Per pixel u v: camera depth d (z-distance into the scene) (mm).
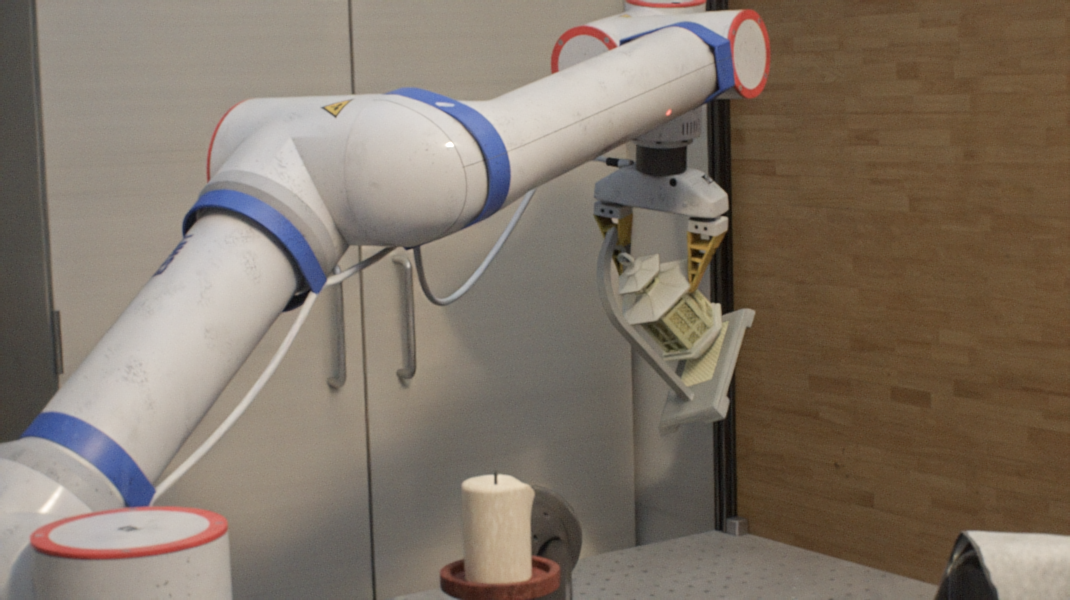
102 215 1960
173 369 1214
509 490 1026
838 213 1871
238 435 2068
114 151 1962
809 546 1955
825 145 1878
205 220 1300
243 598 2088
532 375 2278
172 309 1236
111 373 1198
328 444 2131
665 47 1508
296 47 2068
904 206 1791
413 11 2145
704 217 1762
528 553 1041
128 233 1978
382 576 2185
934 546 1798
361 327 2153
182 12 1990
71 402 1185
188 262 1265
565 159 1367
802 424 1947
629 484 2374
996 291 1701
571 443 2319
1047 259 1646
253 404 2075
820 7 1866
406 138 1282
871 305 1843
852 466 1887
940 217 1752
